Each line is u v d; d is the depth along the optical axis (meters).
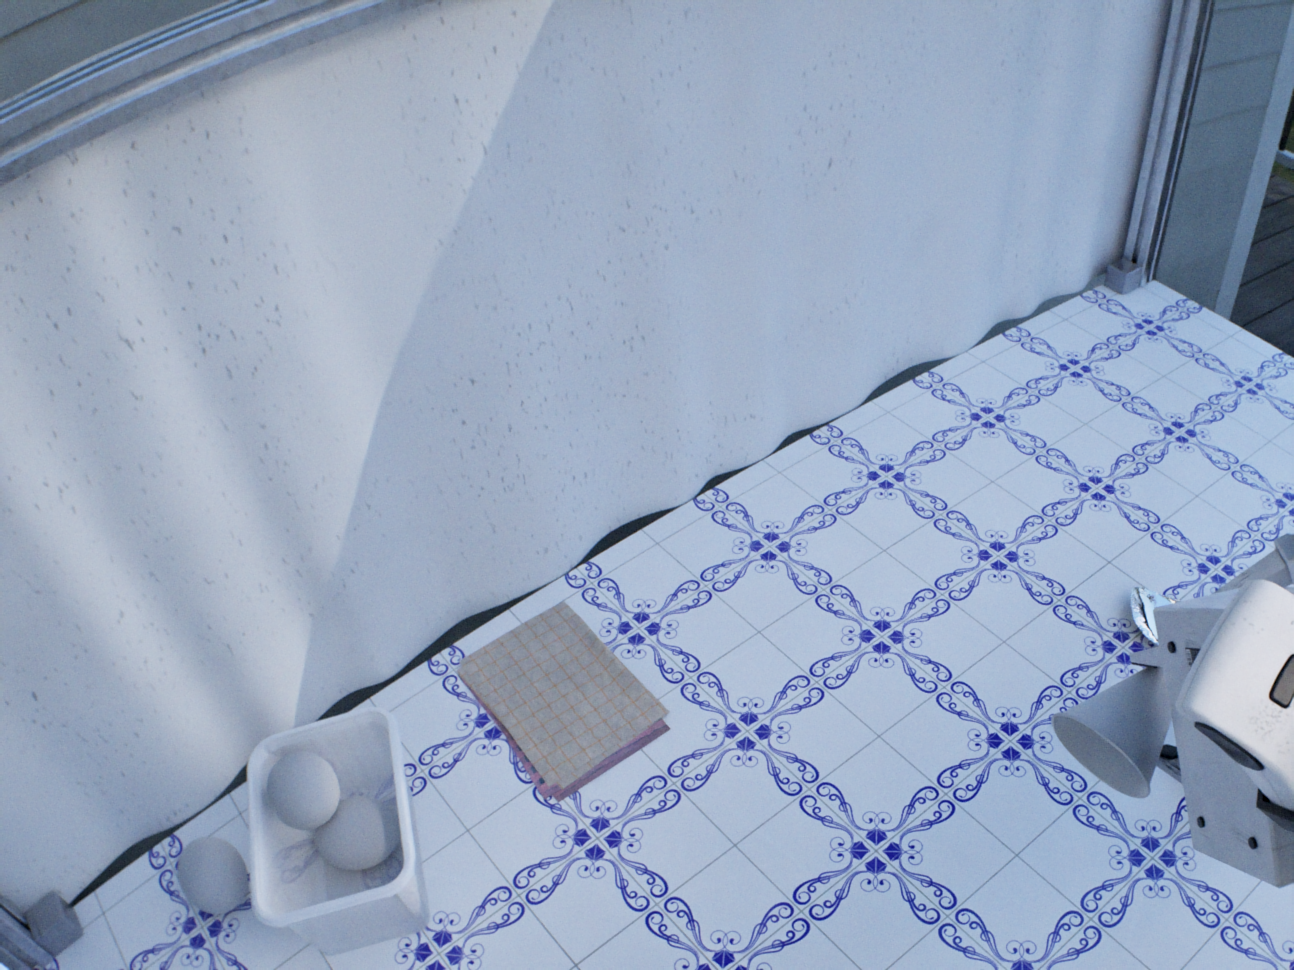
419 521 0.918
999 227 1.235
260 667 0.859
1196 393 1.324
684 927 0.856
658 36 0.745
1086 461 1.225
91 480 0.639
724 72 0.820
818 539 1.124
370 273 0.719
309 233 0.657
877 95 0.952
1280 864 0.476
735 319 1.033
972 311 1.301
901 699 1.004
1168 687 0.545
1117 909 0.885
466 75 0.657
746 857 0.898
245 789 0.904
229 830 0.877
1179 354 1.376
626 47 0.736
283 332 0.688
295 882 0.813
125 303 0.577
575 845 0.895
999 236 1.249
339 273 0.699
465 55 0.645
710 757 0.955
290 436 0.750
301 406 0.741
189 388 0.662
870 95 0.945
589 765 0.939
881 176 1.038
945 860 0.906
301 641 0.891
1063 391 1.305
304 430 0.756
